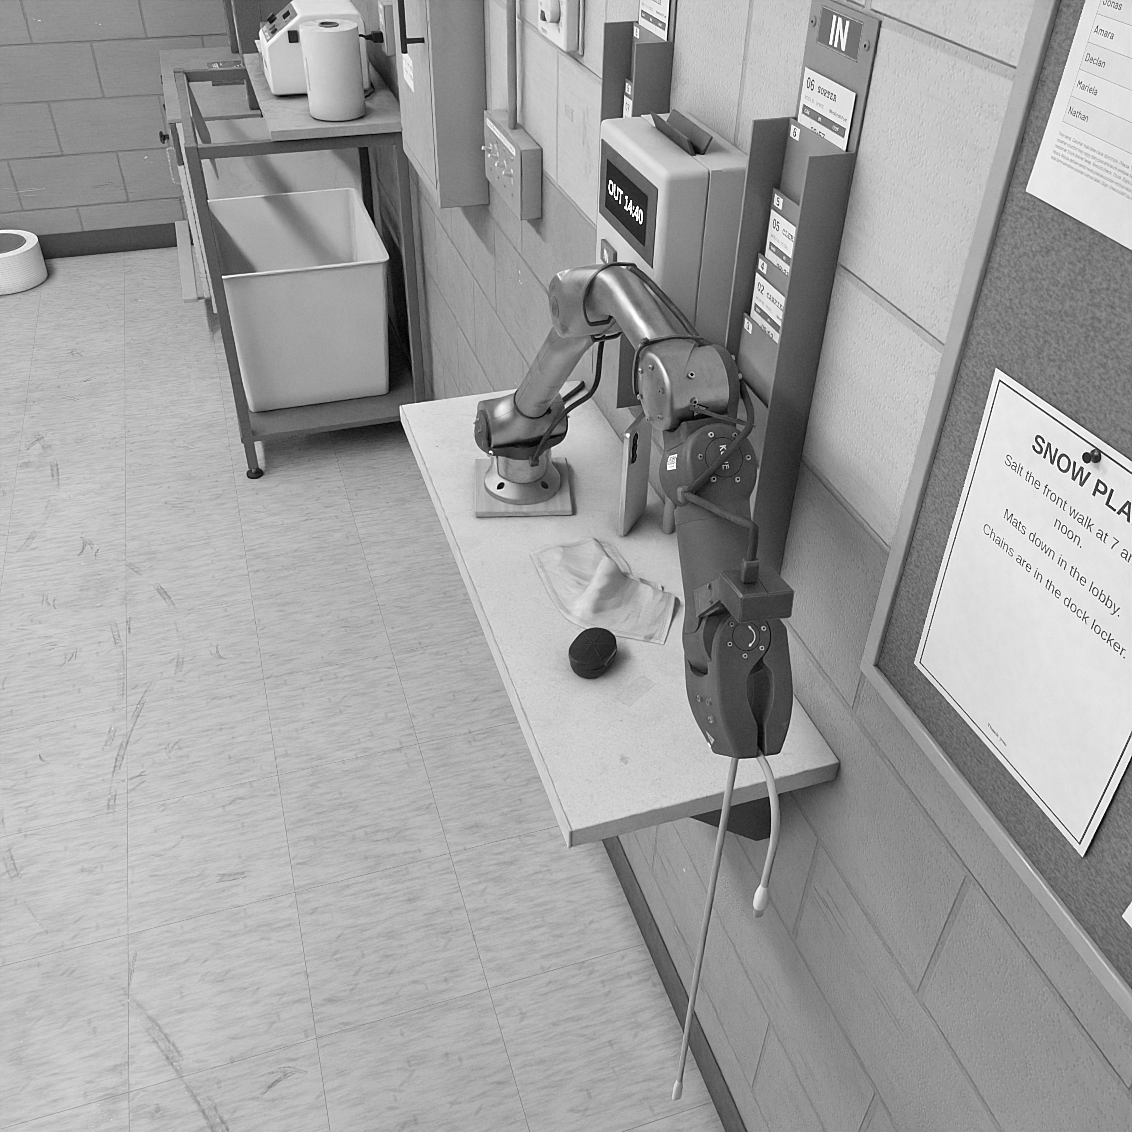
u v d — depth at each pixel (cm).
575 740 113.4
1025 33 69.1
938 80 77.9
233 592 275.1
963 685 86.0
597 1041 183.7
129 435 333.3
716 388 89.7
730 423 91.1
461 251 245.1
